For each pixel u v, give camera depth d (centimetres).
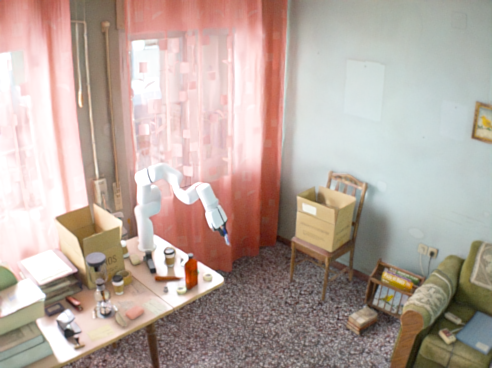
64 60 231.9
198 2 284.6
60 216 252.5
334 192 351.8
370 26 305.7
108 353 290.3
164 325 322.4
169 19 286.0
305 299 353.1
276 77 366.4
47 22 221.2
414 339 246.2
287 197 418.3
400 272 328.1
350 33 320.2
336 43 332.2
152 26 267.3
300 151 391.3
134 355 290.2
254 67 341.2
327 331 315.0
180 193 236.8
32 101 228.4
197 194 237.3
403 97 304.0
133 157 288.8
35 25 220.7
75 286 242.1
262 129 383.6
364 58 318.2
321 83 354.3
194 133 348.4
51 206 260.2
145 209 272.4
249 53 337.7
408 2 276.6
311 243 347.0
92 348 195.8
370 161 340.8
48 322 210.6
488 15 234.7
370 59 314.7
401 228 335.0
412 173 315.6
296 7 348.8
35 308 188.6
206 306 345.4
